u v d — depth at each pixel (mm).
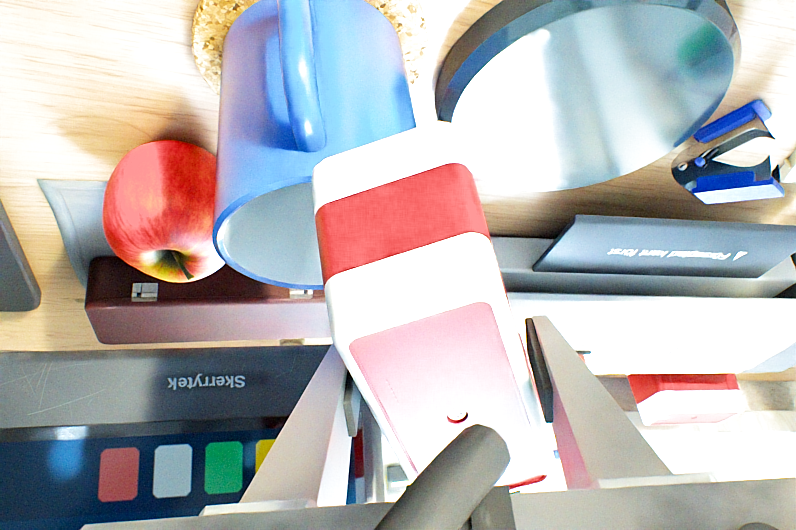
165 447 286
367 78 265
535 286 487
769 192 378
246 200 243
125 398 290
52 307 504
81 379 288
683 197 465
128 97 336
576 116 344
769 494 102
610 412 153
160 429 288
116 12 294
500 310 162
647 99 340
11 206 399
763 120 398
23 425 279
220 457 289
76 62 315
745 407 840
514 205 451
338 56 265
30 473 273
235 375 302
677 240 450
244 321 473
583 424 150
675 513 101
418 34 312
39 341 549
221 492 285
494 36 305
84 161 372
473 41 314
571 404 157
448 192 182
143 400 291
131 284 443
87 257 451
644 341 496
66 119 344
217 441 291
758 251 475
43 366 287
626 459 138
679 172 406
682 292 521
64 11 291
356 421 181
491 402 182
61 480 275
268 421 298
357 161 204
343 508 108
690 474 126
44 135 352
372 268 171
